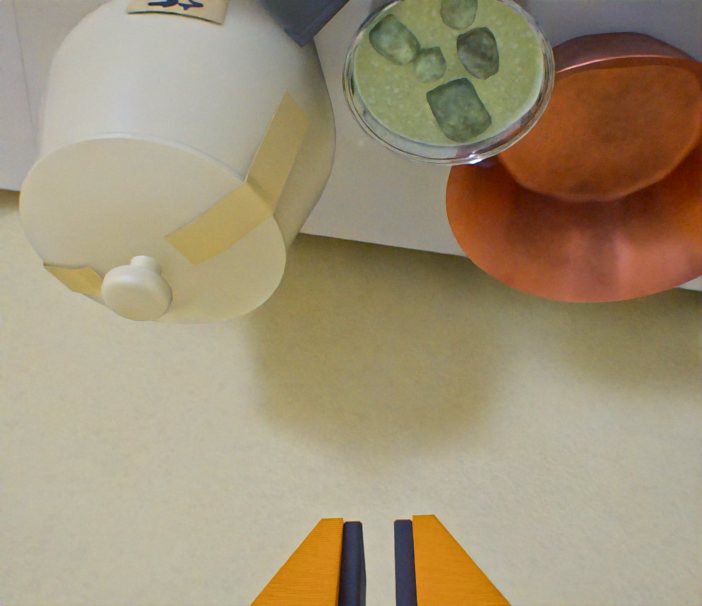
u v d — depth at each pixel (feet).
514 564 1.669
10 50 1.723
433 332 2.038
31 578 1.538
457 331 2.049
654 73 1.616
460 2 1.123
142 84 1.209
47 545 1.582
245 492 1.702
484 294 2.141
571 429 1.900
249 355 1.927
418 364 1.969
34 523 1.607
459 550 0.251
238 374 1.889
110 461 1.711
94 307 1.964
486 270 1.765
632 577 1.682
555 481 1.806
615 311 2.158
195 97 1.214
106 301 1.232
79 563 1.567
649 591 1.666
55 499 1.643
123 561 1.579
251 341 1.954
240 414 1.821
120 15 1.283
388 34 1.163
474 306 2.110
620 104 1.679
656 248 1.773
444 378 1.951
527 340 2.058
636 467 1.854
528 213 1.848
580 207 1.879
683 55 1.488
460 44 1.179
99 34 1.280
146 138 1.147
